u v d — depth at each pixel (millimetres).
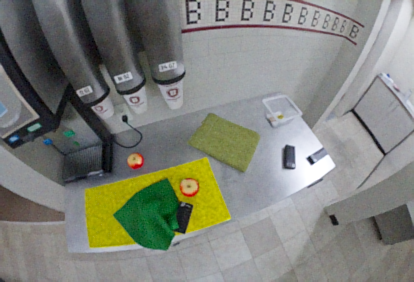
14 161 309
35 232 896
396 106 1206
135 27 415
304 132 777
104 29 276
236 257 1081
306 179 620
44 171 465
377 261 712
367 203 774
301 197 1384
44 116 279
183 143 735
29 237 814
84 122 525
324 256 975
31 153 404
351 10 549
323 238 1094
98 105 444
